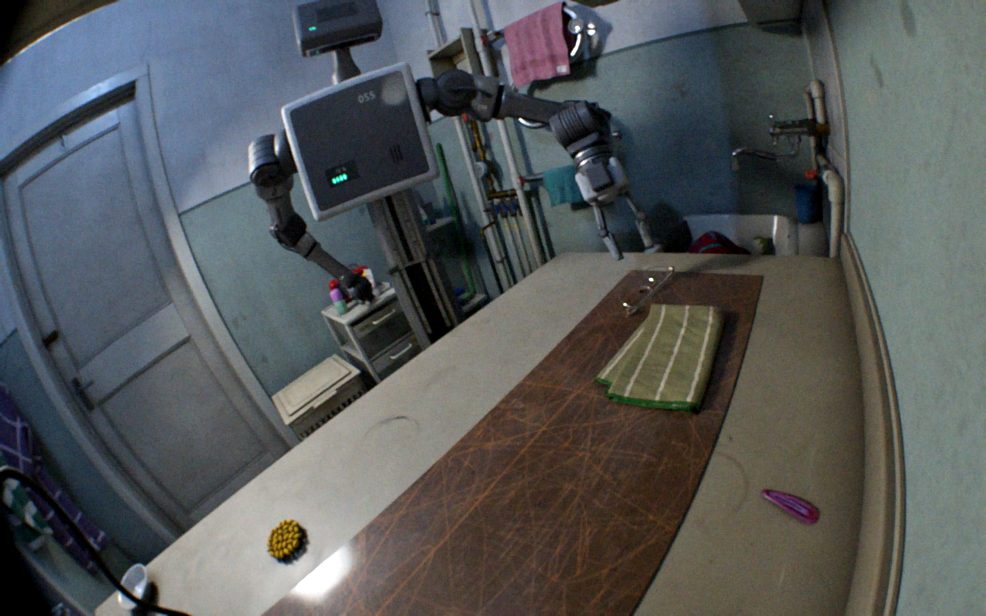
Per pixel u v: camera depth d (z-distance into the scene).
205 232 0.956
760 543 0.174
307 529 0.242
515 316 0.578
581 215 1.432
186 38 0.681
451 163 1.713
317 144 0.579
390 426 0.382
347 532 0.242
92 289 0.563
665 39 0.920
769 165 0.941
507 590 0.186
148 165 0.703
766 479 0.218
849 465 0.196
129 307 0.721
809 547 0.156
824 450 0.218
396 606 0.174
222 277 1.030
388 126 0.624
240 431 1.118
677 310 0.448
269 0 0.934
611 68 1.065
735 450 0.253
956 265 0.111
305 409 1.022
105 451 0.506
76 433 0.378
